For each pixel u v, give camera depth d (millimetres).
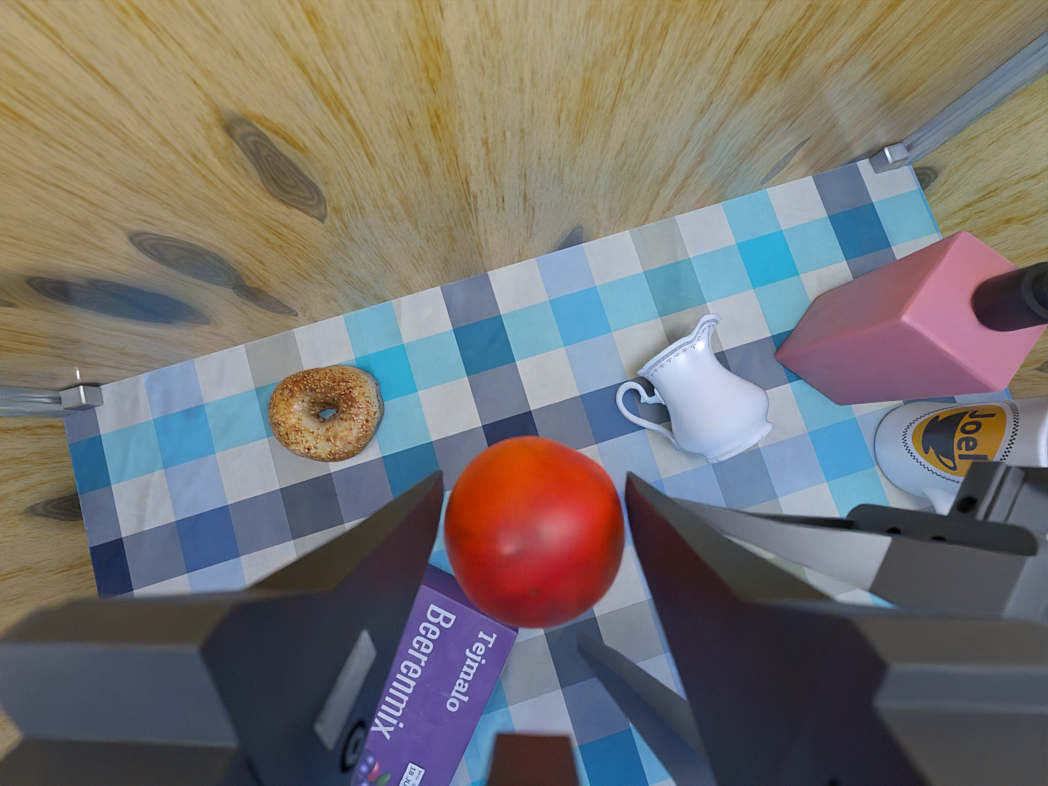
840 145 347
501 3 150
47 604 312
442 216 270
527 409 366
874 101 295
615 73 197
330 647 69
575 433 364
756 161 329
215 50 136
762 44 208
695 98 233
